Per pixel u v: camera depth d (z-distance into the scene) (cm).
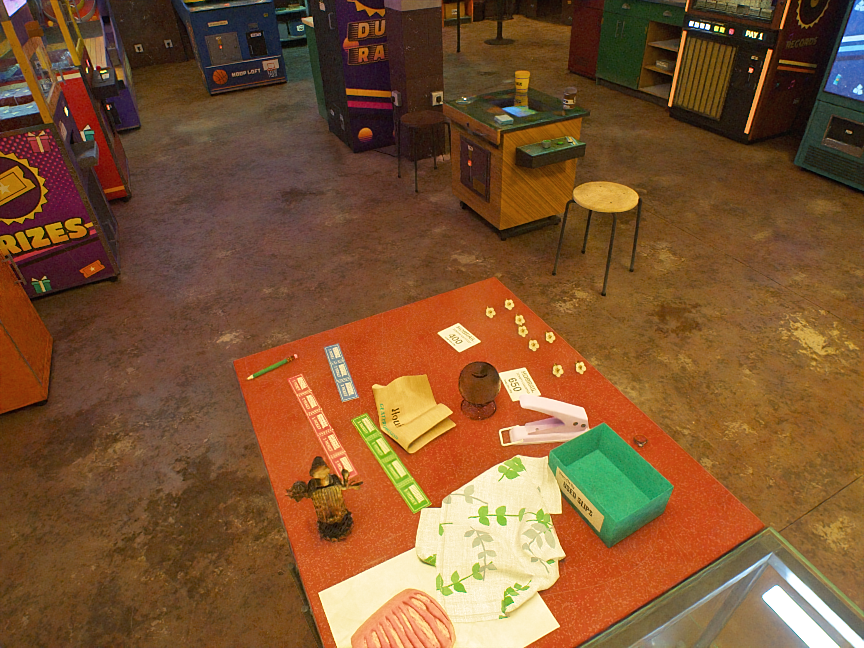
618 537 68.3
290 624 153.9
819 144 363.4
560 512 72.7
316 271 302.1
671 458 79.3
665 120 477.1
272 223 350.1
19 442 211.6
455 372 95.7
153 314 276.7
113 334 264.9
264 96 590.3
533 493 73.0
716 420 206.5
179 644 150.2
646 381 224.7
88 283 303.2
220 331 263.2
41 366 231.0
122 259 322.8
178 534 177.7
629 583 65.1
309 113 532.6
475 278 290.0
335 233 335.7
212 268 309.6
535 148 280.0
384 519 73.6
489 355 98.9
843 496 177.6
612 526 66.2
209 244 332.1
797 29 375.2
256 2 574.3
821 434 198.5
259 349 251.3
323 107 506.9
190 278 302.3
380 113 432.0
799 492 179.9
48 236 272.3
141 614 157.1
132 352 253.3
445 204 360.7
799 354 233.2
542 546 67.0
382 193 378.4
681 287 276.1
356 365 98.2
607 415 86.4
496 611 63.1
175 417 219.5
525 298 274.0
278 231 341.1
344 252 317.1
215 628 153.5
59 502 188.9
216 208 371.8
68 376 241.7
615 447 77.0
